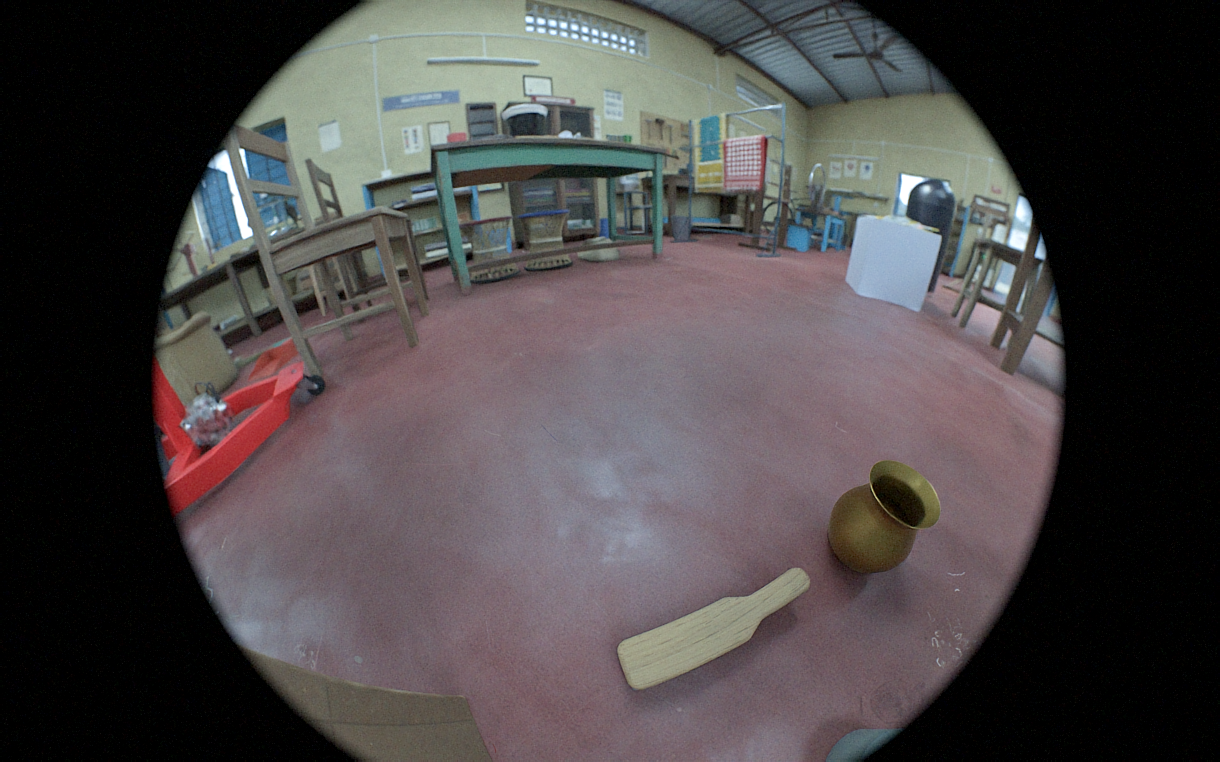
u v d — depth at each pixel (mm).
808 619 196
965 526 210
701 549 284
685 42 2584
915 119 2663
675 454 410
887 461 225
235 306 1514
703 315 894
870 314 944
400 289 721
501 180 1522
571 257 2121
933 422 392
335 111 1352
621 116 2890
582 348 721
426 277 2134
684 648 168
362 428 477
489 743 122
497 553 287
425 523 314
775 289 1198
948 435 355
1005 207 1941
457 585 249
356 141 1634
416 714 92
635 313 925
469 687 162
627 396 539
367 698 71
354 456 410
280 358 811
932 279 1299
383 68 1366
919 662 116
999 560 149
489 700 155
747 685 158
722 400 513
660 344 721
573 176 1825
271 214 1535
